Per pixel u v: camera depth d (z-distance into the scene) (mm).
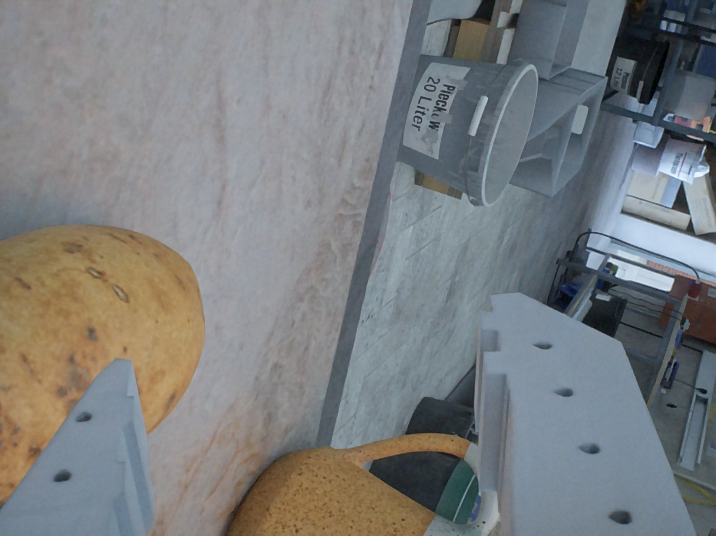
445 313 3412
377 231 417
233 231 282
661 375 4659
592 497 80
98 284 159
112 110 207
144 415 166
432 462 3132
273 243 312
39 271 154
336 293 388
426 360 3392
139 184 227
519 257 4502
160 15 211
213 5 229
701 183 8776
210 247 272
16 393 141
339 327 407
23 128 182
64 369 147
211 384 305
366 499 368
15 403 141
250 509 363
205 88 239
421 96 2071
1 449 140
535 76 2161
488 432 105
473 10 2263
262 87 267
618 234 9212
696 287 6306
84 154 203
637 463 85
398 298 2752
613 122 6138
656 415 5238
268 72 267
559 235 5574
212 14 230
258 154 280
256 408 350
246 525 359
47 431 146
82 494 86
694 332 6316
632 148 8052
